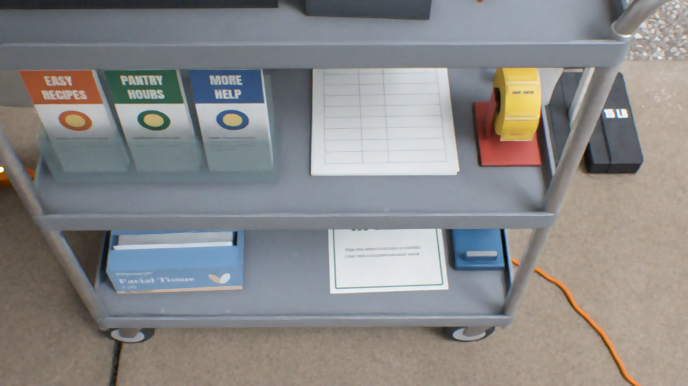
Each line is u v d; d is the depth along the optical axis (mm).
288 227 1195
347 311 1494
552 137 1823
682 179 1829
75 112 1122
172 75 1064
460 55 890
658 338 1626
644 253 1729
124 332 1556
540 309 1660
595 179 1829
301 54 888
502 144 1253
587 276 1700
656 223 1768
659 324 1642
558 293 1679
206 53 886
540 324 1643
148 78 1069
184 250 1462
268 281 1527
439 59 895
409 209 1200
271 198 1211
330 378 1583
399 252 1558
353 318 1463
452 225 1192
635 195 1806
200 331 1636
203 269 1448
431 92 1310
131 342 1608
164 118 1133
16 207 1792
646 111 1932
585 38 909
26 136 1895
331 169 1230
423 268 1540
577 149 1039
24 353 1611
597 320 1647
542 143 1260
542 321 1646
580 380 1580
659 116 1924
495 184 1223
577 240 1746
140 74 1062
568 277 1699
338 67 906
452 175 1232
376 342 1622
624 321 1646
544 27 918
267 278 1530
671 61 2015
